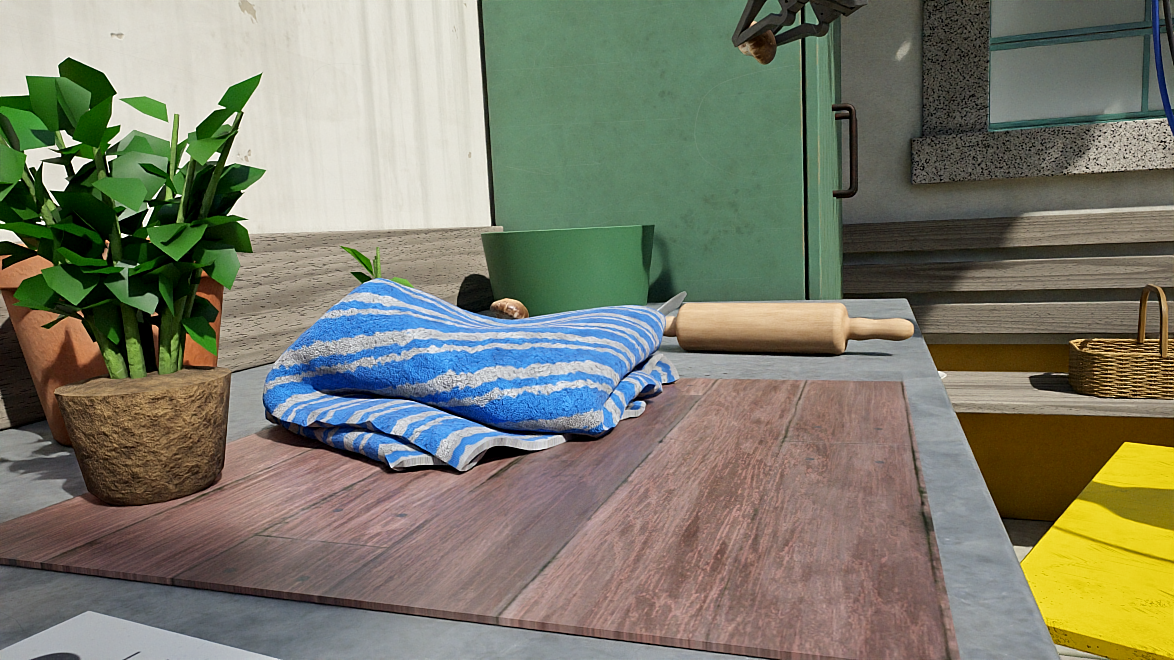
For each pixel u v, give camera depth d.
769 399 0.492
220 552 0.289
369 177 0.960
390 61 1.003
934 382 0.532
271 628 0.237
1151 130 2.127
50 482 0.399
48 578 0.281
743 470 0.355
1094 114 2.517
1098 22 2.482
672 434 0.421
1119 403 1.892
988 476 2.417
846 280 2.413
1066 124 2.532
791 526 0.288
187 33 0.705
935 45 2.294
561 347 0.434
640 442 0.409
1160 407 1.852
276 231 0.809
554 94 1.196
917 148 2.310
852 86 2.394
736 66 1.108
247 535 0.305
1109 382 1.949
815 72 1.080
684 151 1.146
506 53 1.211
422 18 1.076
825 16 0.867
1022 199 2.292
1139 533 0.572
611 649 0.216
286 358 0.442
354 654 0.220
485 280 1.174
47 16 0.585
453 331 0.437
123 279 0.334
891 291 2.377
